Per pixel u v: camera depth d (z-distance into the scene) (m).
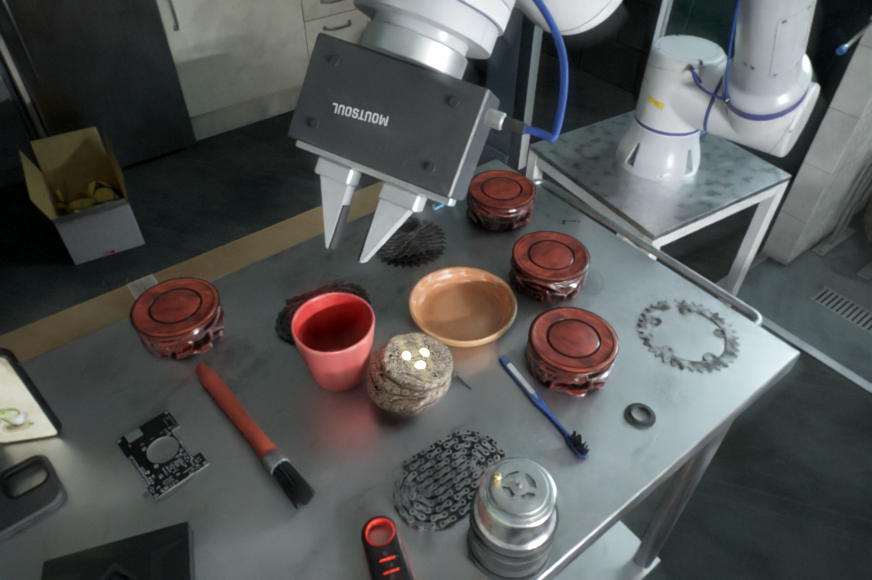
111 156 2.393
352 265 1.024
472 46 0.397
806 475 1.710
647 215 1.415
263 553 0.679
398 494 0.723
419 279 1.001
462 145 0.390
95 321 1.094
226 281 0.994
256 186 2.703
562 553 0.681
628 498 0.728
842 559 1.543
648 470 0.755
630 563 1.338
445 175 0.394
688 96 1.373
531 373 0.863
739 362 0.879
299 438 0.785
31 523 0.699
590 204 1.514
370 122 0.405
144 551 0.657
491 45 0.398
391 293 0.977
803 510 1.636
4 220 2.517
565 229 1.098
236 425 0.782
